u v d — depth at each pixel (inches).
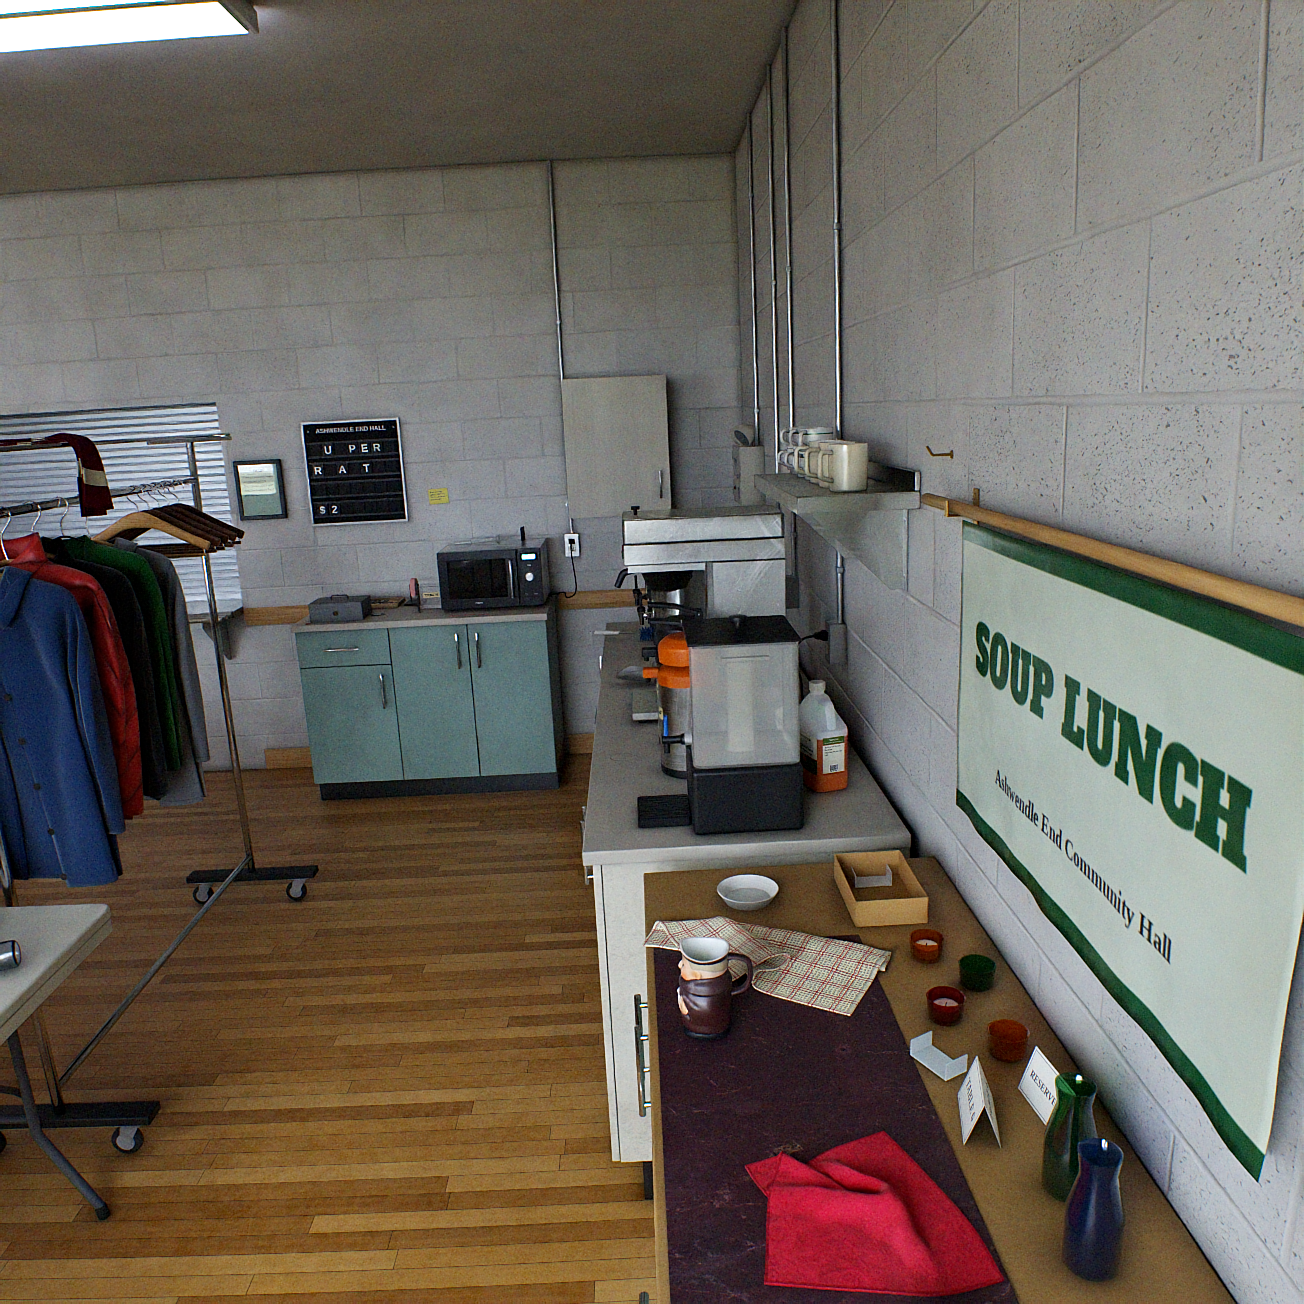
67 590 93.08
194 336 197.47
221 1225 92.03
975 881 71.31
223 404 200.62
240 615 210.47
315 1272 86.47
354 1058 116.63
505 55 133.66
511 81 144.48
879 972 64.86
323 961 138.33
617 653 153.89
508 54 133.35
